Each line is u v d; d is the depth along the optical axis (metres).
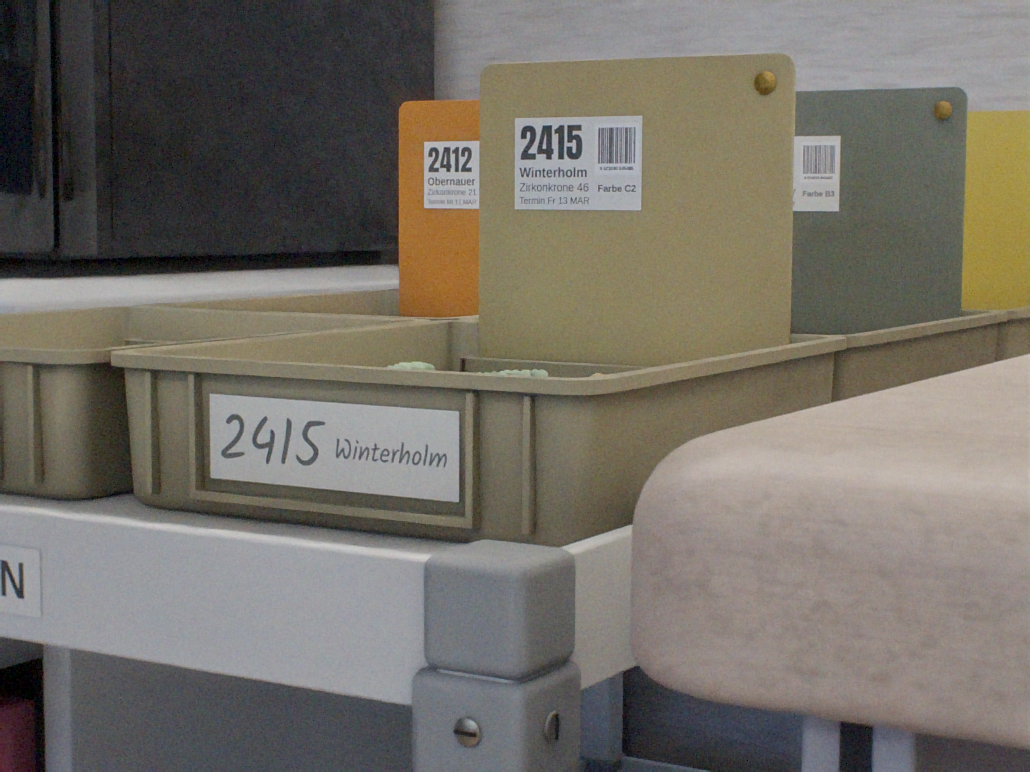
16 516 0.530
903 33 1.347
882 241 0.874
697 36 1.429
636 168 0.703
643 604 0.375
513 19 1.510
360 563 0.469
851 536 0.343
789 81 0.670
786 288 0.677
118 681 0.976
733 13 1.413
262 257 1.662
